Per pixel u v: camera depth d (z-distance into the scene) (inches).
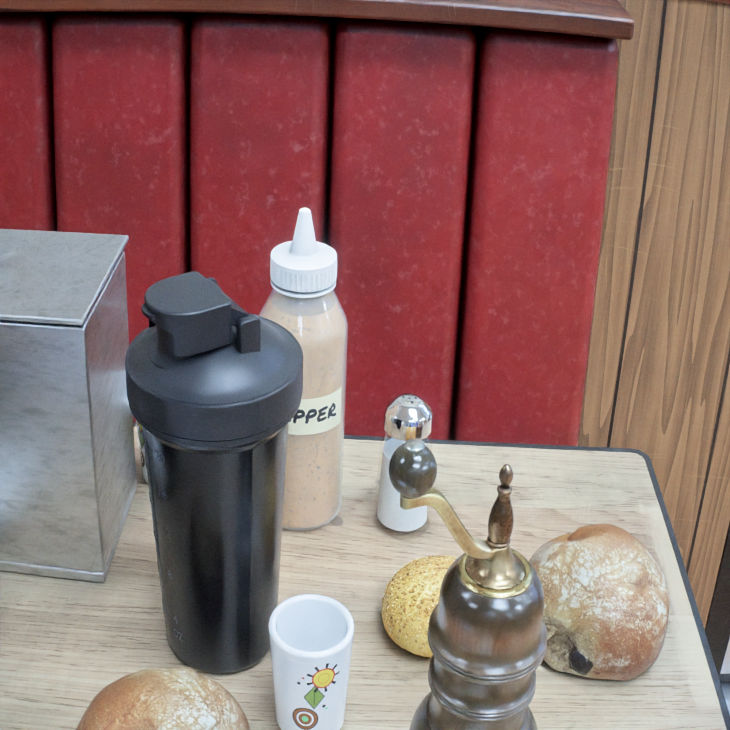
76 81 47.23
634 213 53.88
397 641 27.12
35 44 46.74
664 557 30.85
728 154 52.53
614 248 54.64
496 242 49.82
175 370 23.04
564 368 51.96
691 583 63.03
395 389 52.37
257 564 25.16
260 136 48.16
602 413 58.44
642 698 26.25
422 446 18.70
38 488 27.58
